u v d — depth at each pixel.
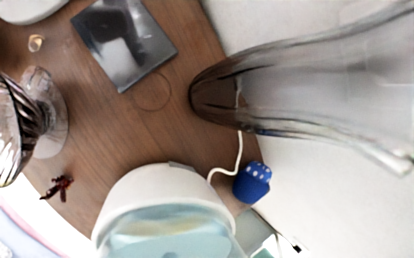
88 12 0.111
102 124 0.161
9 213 0.334
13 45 0.080
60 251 0.523
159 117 0.188
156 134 0.191
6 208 0.330
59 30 0.108
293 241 0.363
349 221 0.133
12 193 0.398
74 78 0.134
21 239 0.313
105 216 0.095
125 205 0.100
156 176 0.145
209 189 0.164
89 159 0.161
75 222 0.163
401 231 0.056
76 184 0.158
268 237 0.511
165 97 0.185
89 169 0.163
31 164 0.123
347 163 0.119
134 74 0.155
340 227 0.154
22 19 0.070
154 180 0.137
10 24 0.068
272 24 0.124
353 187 0.117
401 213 0.058
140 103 0.174
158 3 0.149
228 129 0.230
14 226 0.311
